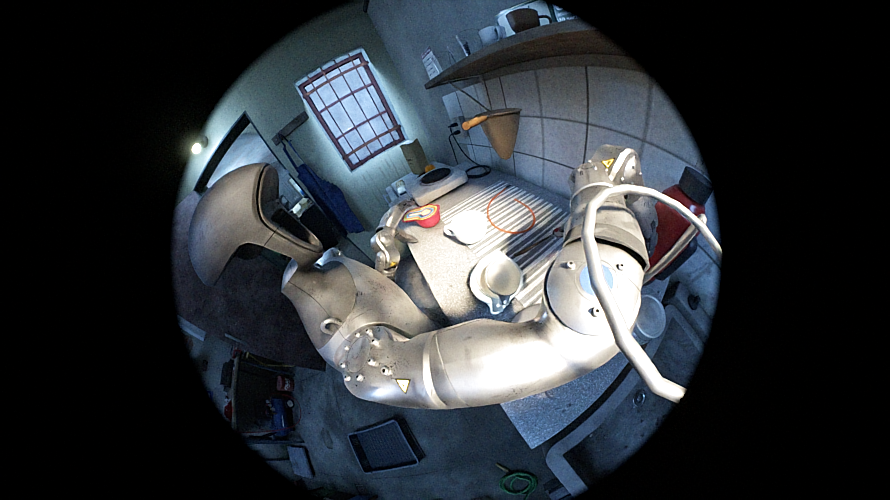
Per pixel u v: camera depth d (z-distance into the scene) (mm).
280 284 1097
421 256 509
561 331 70
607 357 52
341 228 1274
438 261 472
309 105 618
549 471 305
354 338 134
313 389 1098
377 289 204
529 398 200
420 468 523
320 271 177
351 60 499
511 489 284
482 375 71
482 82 377
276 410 716
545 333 74
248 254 89
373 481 426
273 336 855
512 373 67
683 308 117
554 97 247
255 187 65
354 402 961
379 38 428
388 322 166
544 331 75
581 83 160
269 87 304
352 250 2431
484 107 450
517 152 522
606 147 103
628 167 86
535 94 283
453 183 662
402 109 905
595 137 235
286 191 4822
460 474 455
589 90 158
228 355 668
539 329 78
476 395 69
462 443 622
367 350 110
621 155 85
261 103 343
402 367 93
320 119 736
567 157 352
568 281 76
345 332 140
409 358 96
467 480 411
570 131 286
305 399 1022
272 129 518
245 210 63
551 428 147
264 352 707
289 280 125
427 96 698
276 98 394
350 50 426
